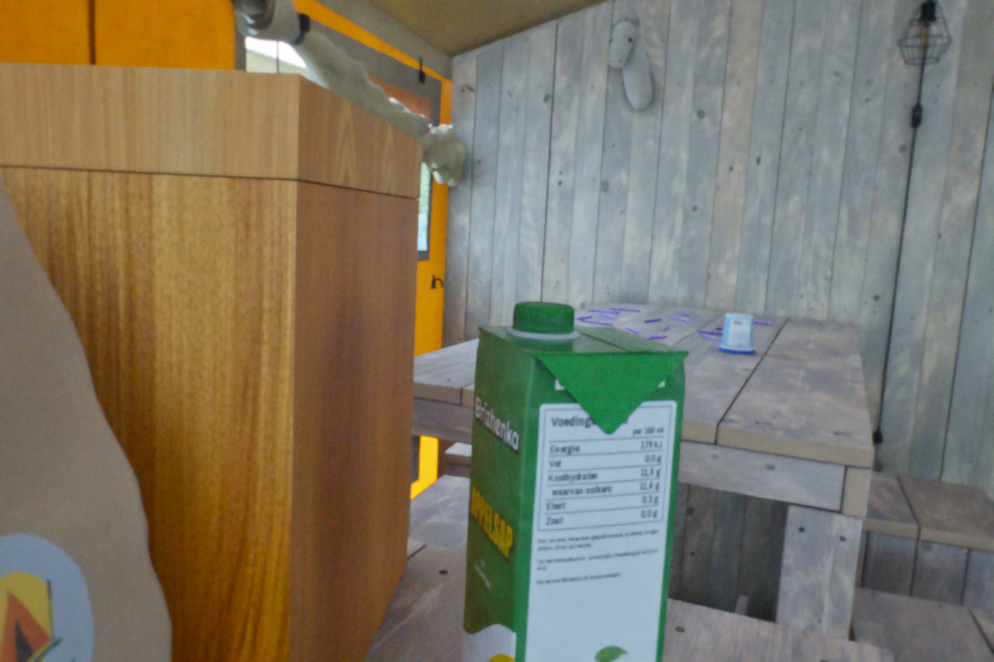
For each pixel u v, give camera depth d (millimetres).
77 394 266
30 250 271
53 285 318
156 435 323
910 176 2472
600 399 302
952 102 2409
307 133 311
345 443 400
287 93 299
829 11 2486
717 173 2649
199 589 331
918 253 2486
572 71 2764
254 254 309
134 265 314
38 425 246
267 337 313
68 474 251
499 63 2843
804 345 1935
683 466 1133
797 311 2619
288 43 1885
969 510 1825
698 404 1221
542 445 298
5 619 214
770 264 2629
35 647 224
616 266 2794
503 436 318
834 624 1072
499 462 322
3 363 239
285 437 318
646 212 2739
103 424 272
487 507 336
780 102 2562
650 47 2671
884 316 2538
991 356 2454
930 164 2447
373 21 2357
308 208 319
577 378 297
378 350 462
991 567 1666
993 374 2459
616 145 2745
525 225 2882
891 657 513
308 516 345
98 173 310
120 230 313
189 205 309
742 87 2593
